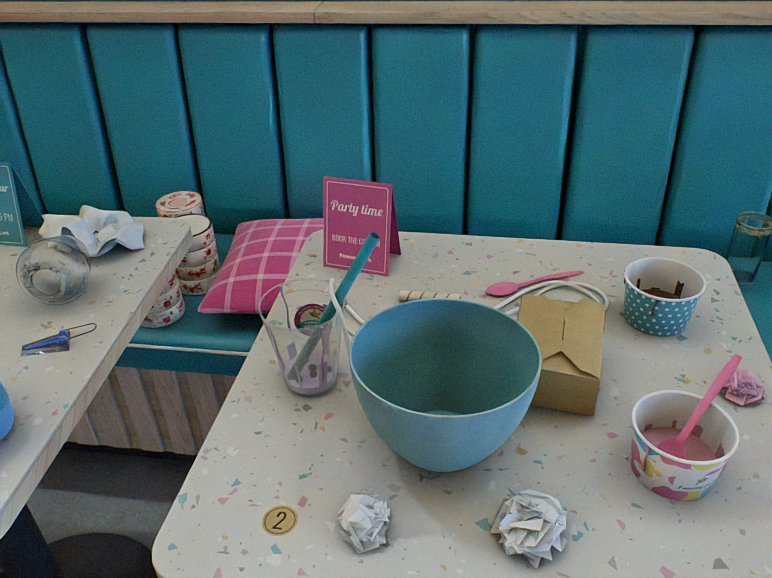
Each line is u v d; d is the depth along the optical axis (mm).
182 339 1370
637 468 673
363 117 1507
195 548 633
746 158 1419
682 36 1329
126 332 918
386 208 948
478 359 746
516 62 1399
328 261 1007
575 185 1505
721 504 652
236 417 768
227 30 1462
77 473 1674
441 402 759
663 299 816
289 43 1451
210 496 680
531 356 678
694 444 693
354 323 899
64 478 1663
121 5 1495
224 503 673
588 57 1377
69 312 941
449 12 1356
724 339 847
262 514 661
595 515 647
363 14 1383
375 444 728
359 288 964
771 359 1259
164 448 1598
